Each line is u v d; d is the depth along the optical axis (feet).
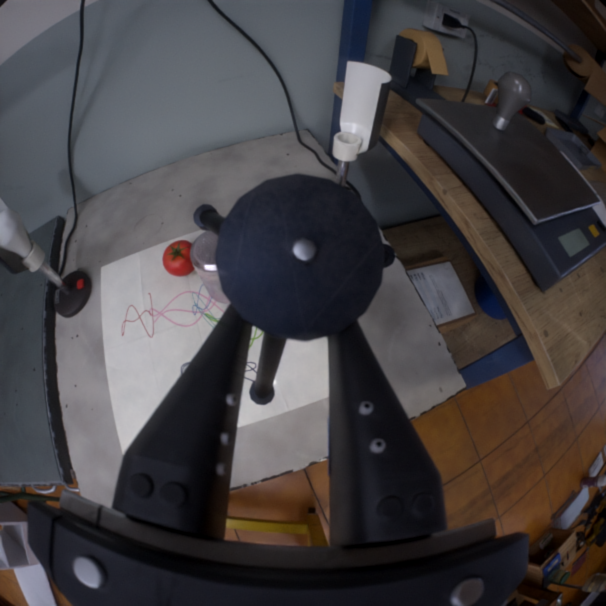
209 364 0.210
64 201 1.683
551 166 1.030
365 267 0.238
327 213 0.235
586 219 0.990
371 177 2.910
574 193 0.958
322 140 2.281
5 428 1.023
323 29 1.337
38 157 1.243
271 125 1.984
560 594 0.918
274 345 0.473
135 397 1.221
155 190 1.789
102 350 1.309
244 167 1.878
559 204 0.889
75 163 1.486
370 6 1.070
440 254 3.637
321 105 1.950
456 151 1.117
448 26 1.243
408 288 1.512
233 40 1.254
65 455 1.103
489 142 1.020
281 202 0.232
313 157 1.939
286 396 1.264
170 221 1.665
